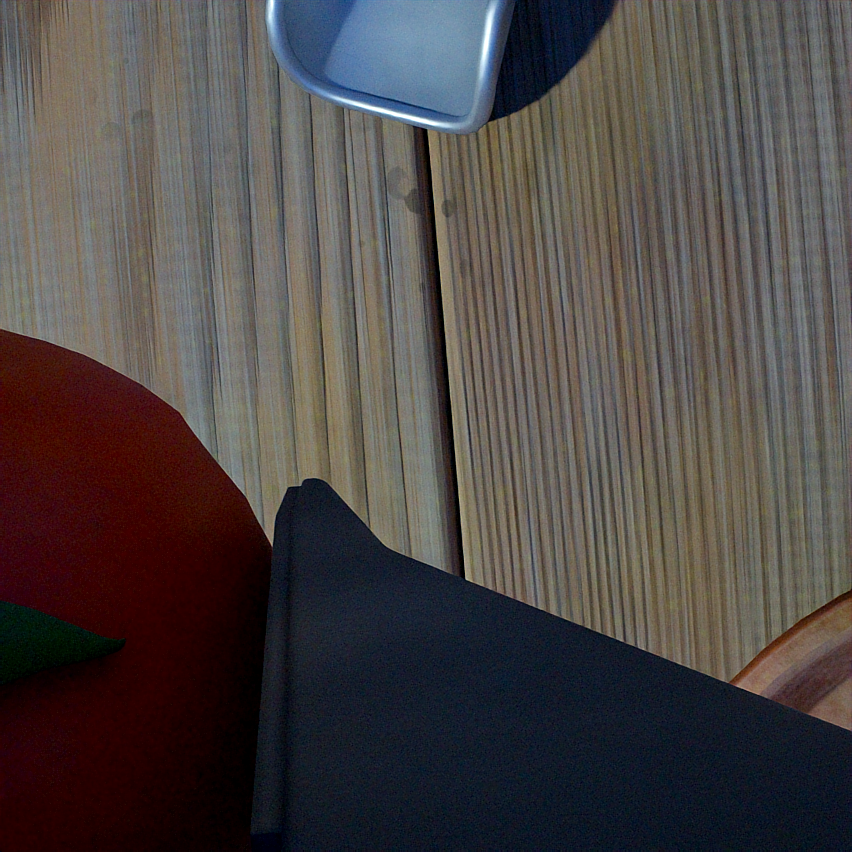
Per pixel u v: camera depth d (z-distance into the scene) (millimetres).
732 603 293
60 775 93
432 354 303
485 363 300
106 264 318
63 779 93
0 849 92
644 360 292
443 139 296
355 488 310
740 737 52
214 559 105
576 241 292
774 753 50
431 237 303
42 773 93
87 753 94
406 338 303
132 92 312
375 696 61
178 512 103
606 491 297
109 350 320
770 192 282
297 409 311
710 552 293
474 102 277
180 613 99
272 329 310
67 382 106
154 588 98
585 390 295
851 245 279
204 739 99
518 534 302
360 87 297
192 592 101
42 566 95
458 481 305
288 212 306
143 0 309
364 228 303
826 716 285
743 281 285
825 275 281
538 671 62
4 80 319
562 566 301
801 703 279
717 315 287
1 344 109
